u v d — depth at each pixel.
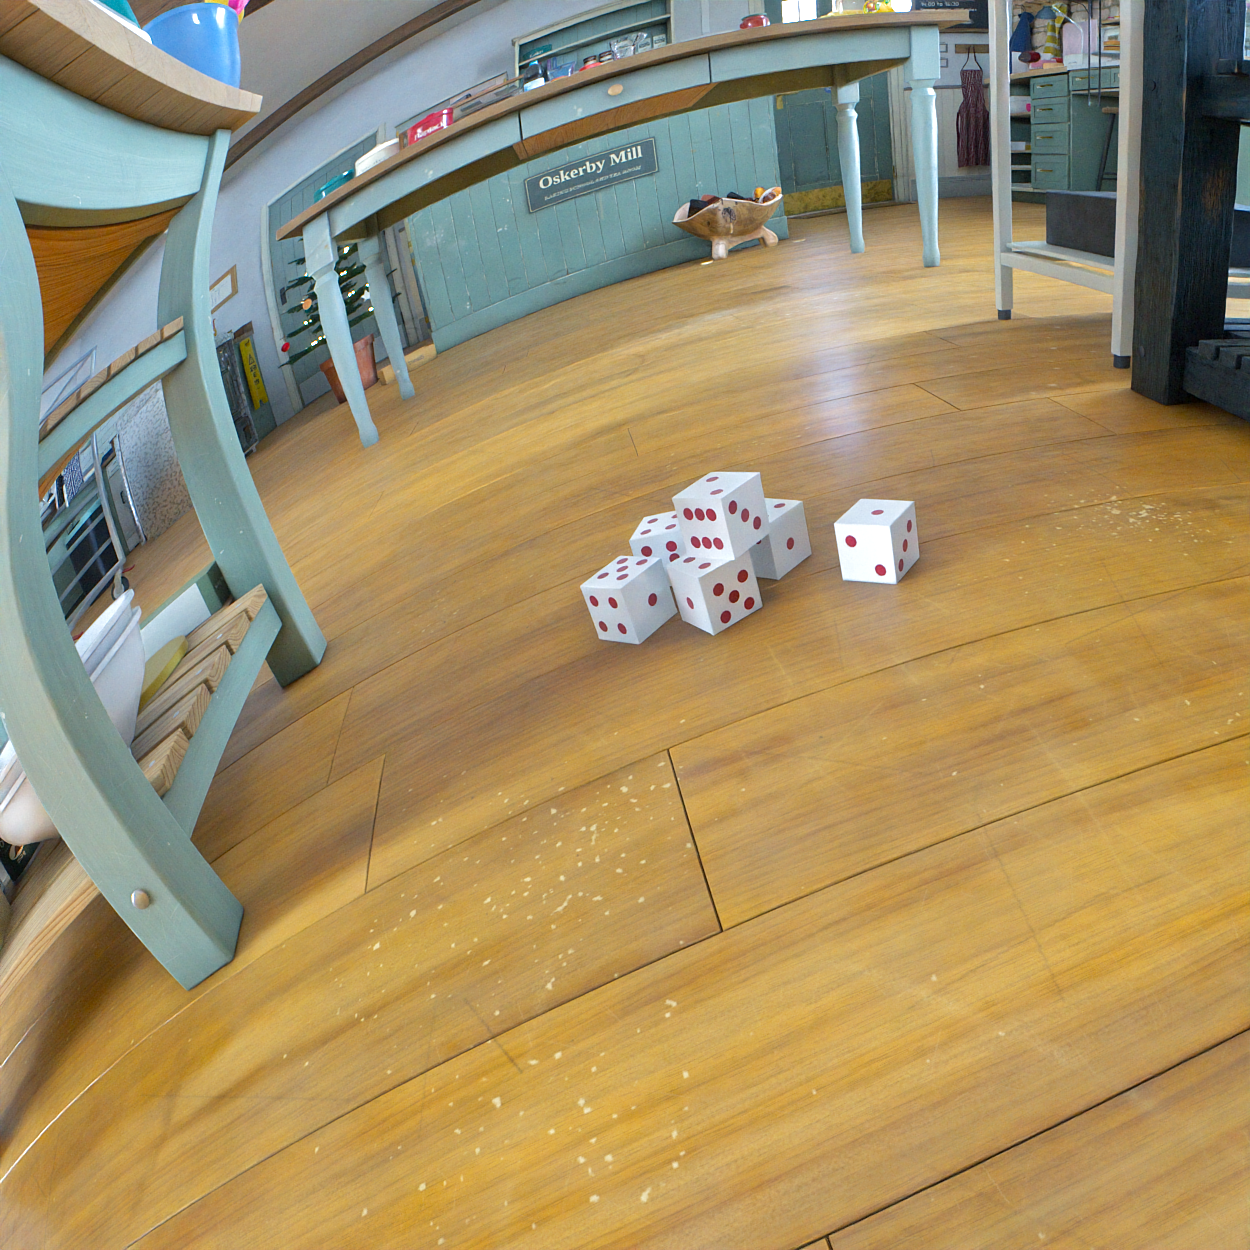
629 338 1.453
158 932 0.364
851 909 0.423
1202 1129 0.354
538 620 0.624
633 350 1.340
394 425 1.412
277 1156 0.344
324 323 0.980
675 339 1.348
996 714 0.510
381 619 0.681
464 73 1.592
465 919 0.429
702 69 0.975
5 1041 0.393
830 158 3.661
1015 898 0.425
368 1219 0.328
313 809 0.504
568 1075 0.371
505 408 1.198
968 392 0.921
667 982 0.400
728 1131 0.355
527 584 0.672
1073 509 0.689
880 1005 0.390
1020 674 0.535
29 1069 0.375
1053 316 1.230
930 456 0.778
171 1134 0.348
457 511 0.847
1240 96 0.507
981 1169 0.346
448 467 1.001
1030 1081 0.368
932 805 0.464
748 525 0.547
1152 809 0.461
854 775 0.480
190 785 0.403
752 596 0.587
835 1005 0.391
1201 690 0.525
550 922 0.425
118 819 0.296
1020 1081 0.368
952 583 0.609
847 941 0.412
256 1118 0.356
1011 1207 0.337
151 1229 0.314
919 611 0.585
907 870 0.437
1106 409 0.873
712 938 0.415
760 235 2.481
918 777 0.478
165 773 0.359
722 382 1.048
